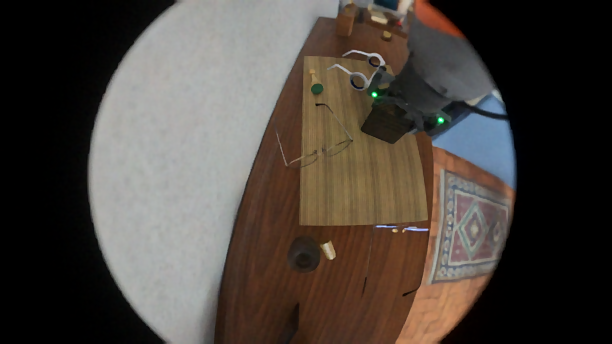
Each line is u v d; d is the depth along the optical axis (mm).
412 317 810
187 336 131
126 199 73
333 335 221
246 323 229
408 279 247
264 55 225
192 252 165
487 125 605
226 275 257
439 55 70
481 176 1106
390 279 250
